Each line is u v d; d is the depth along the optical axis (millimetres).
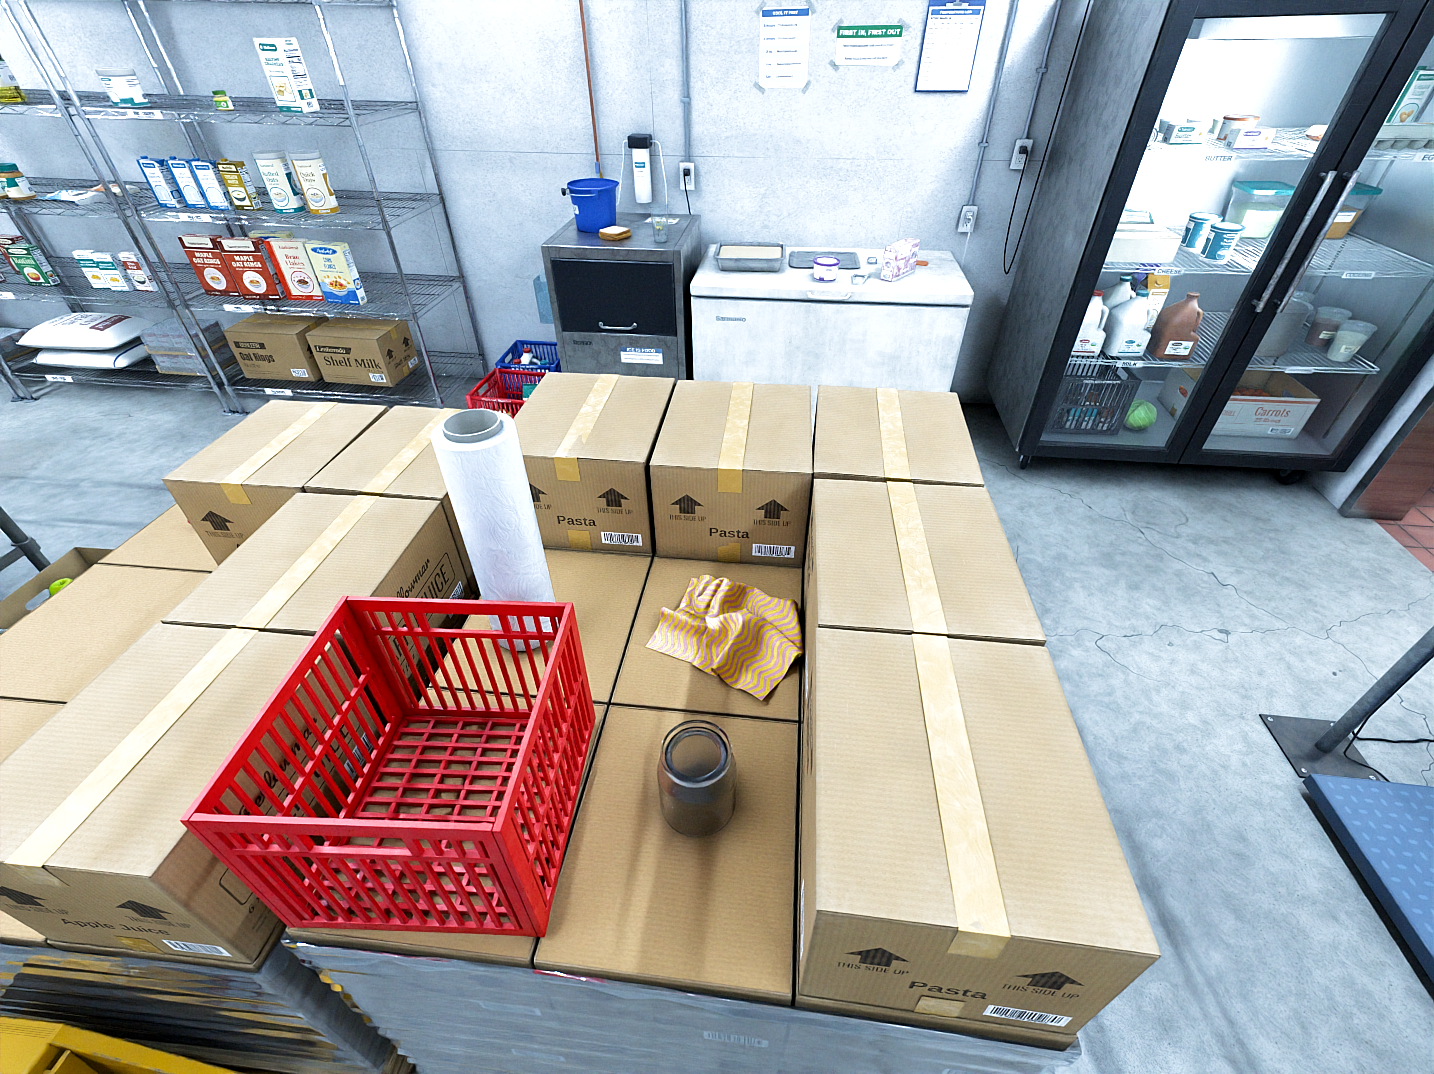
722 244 3078
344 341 3442
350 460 1511
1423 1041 1463
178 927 895
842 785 746
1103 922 636
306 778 856
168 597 1561
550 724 838
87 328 3635
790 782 1009
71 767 903
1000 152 3016
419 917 814
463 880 887
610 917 861
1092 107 2548
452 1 2907
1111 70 2416
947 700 837
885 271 2808
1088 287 2548
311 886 875
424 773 1011
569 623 908
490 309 3772
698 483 1292
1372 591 2560
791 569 1394
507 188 3355
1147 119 2205
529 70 3029
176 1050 1345
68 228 3774
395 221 3526
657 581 1365
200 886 862
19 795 873
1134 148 2258
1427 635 1707
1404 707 2141
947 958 675
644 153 3109
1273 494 3065
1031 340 2988
